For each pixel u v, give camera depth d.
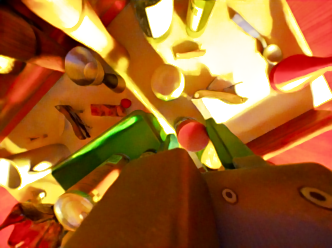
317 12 0.130
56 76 0.200
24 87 0.172
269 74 0.165
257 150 0.164
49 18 0.078
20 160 0.166
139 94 0.196
